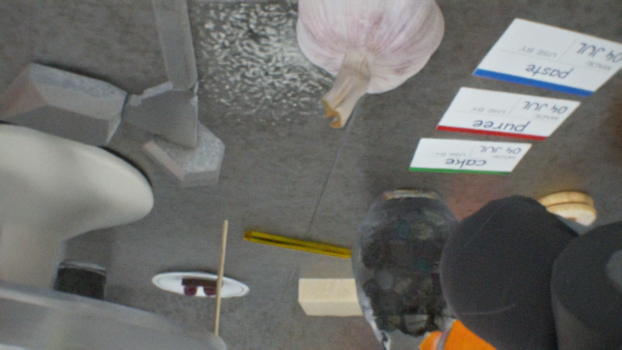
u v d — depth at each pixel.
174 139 0.301
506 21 0.239
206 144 0.311
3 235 0.374
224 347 0.366
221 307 0.763
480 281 0.065
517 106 0.301
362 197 0.430
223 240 0.478
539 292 0.058
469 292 0.067
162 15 0.228
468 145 0.345
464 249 0.069
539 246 0.061
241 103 0.313
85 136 0.289
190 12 0.244
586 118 0.309
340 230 0.502
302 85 0.294
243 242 0.546
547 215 0.068
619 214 0.446
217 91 0.303
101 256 0.624
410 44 0.200
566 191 0.405
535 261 0.060
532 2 0.227
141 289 0.759
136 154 0.377
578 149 0.344
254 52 0.270
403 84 0.289
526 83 0.280
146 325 0.283
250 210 0.465
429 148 0.351
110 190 0.383
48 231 0.381
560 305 0.052
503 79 0.278
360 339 0.768
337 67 0.216
